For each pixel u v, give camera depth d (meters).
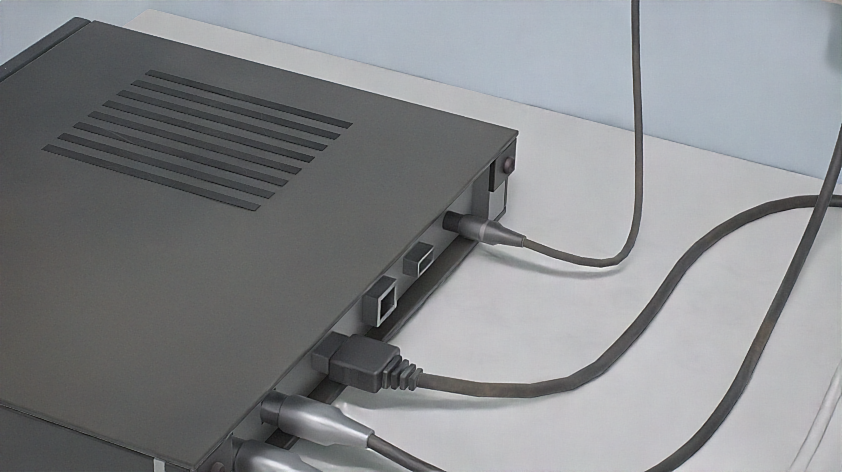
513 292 0.853
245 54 1.029
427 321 0.833
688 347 0.823
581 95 0.989
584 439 0.769
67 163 0.839
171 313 0.749
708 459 0.762
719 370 0.810
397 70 1.030
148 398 0.705
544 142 0.962
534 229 0.896
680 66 0.958
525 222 0.900
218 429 0.692
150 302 0.755
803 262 0.861
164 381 0.714
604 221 0.903
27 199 0.814
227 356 0.728
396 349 0.768
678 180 0.936
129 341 0.734
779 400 0.794
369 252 0.789
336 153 0.853
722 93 0.954
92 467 0.698
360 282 0.771
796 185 0.935
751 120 0.954
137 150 0.850
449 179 0.838
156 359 0.725
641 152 0.892
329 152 0.854
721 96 0.955
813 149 0.947
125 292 0.760
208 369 0.721
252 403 0.705
